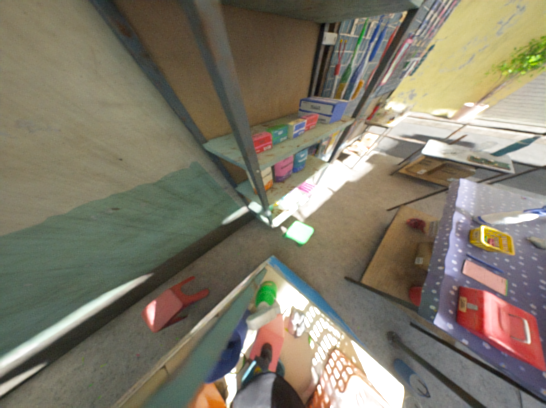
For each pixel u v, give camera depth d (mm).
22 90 208
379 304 974
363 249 1256
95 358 820
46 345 662
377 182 1924
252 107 486
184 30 263
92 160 314
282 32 381
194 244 974
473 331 398
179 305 816
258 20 328
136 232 547
